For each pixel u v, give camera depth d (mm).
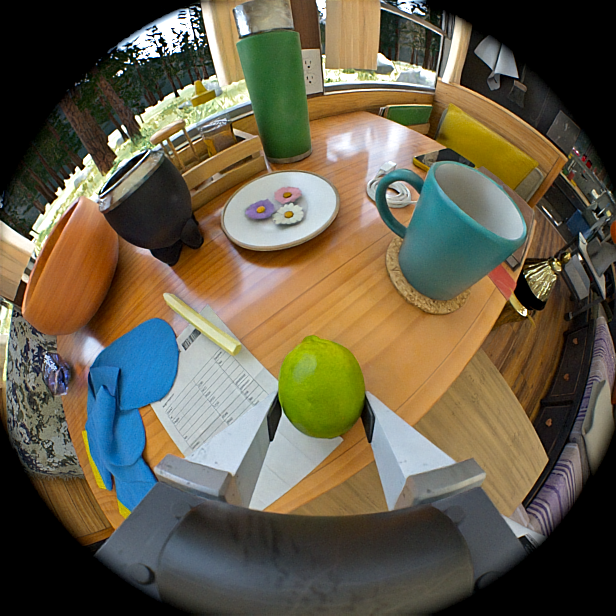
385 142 284
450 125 377
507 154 285
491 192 103
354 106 355
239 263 204
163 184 129
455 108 335
